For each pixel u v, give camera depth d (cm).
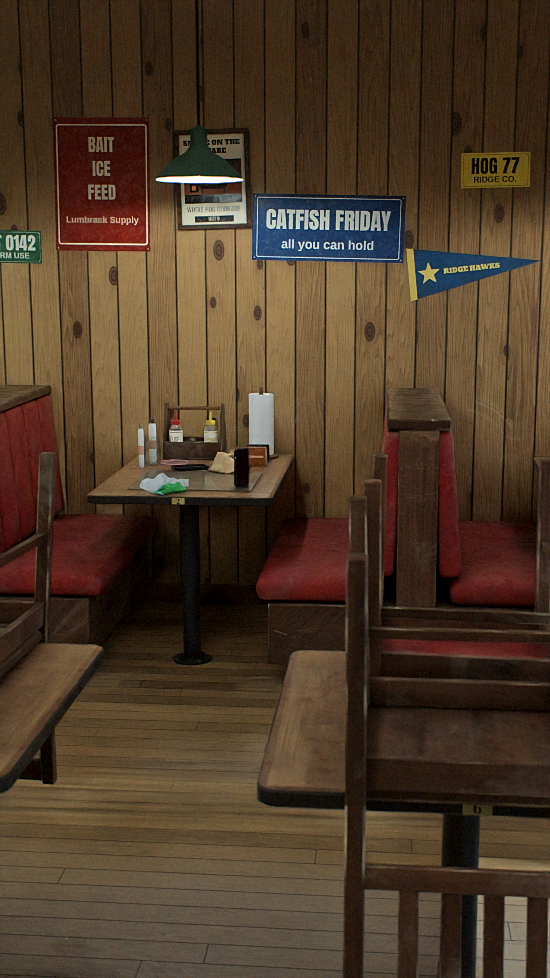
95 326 562.9
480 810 201.0
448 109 530.2
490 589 451.2
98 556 490.2
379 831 348.8
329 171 539.9
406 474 445.1
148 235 552.6
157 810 362.4
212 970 280.7
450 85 528.2
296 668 265.4
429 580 451.9
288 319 553.9
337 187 540.8
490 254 540.1
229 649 513.1
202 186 545.4
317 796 203.4
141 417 569.0
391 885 196.4
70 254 557.7
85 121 545.6
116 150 546.8
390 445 444.5
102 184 550.2
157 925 299.7
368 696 232.5
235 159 541.8
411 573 452.0
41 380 570.2
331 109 534.8
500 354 547.9
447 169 535.0
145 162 546.5
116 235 553.9
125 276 557.2
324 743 223.9
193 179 504.2
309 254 547.4
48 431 558.9
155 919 302.5
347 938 196.7
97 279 558.7
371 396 557.0
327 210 543.0
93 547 504.3
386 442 445.2
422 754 210.5
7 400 506.4
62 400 571.1
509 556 487.0
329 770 212.0
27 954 287.5
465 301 544.9
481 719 226.6
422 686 231.5
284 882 320.2
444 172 535.3
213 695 458.5
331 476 565.8
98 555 491.7
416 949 196.7
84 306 561.7
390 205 540.0
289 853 335.9
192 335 559.5
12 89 546.2
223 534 576.0
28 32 540.9
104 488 478.7
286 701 245.4
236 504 459.2
